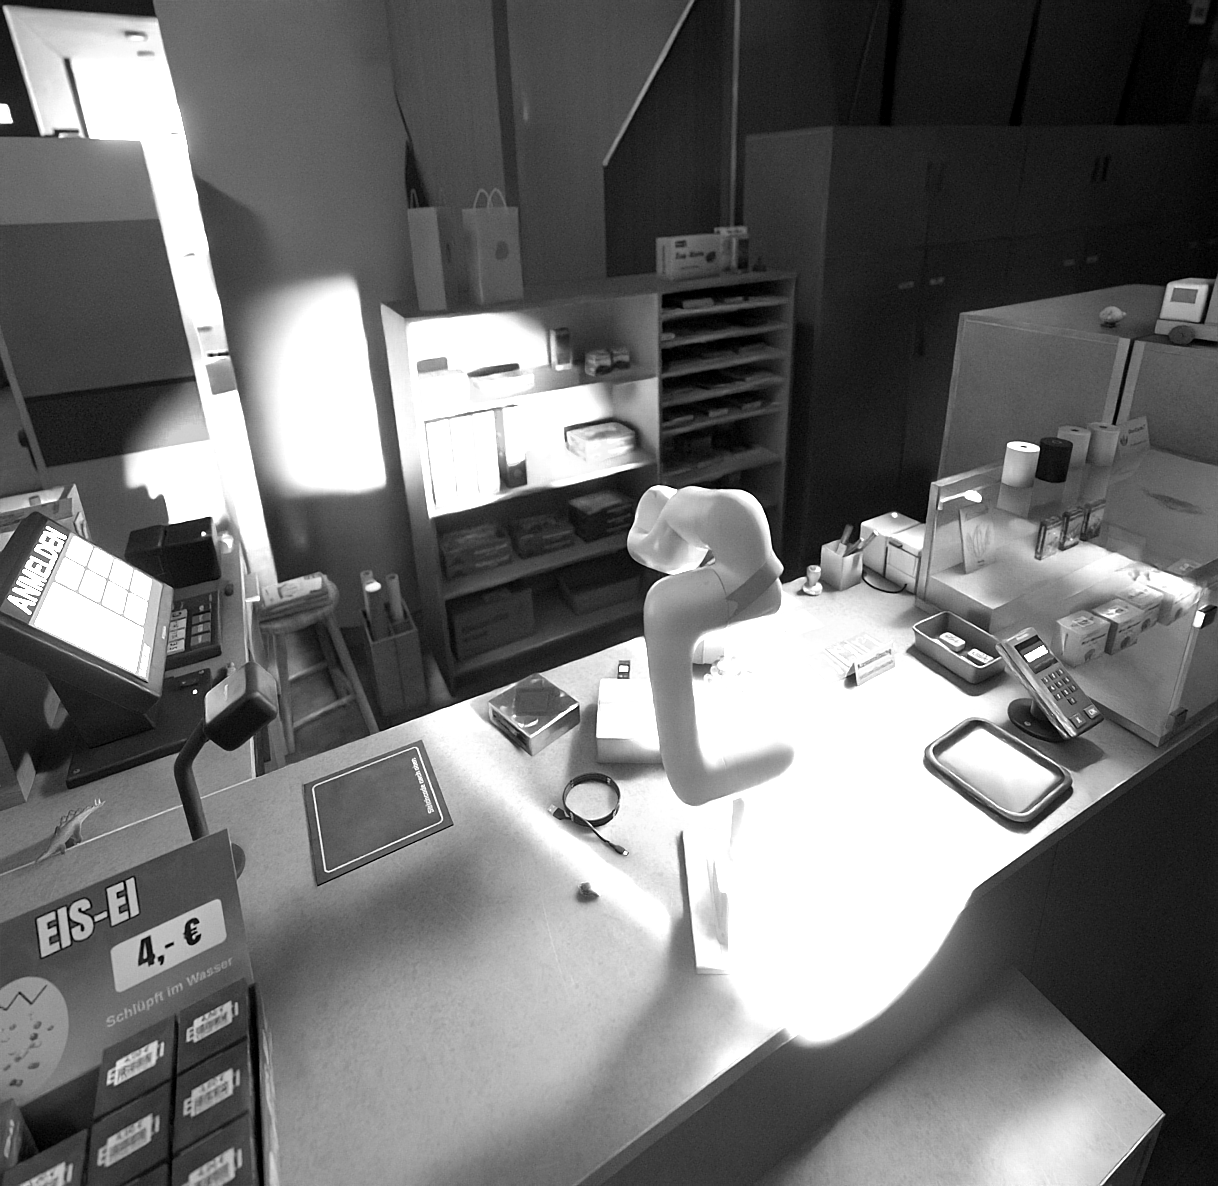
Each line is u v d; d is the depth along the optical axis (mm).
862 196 3035
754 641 1478
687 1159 783
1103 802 1097
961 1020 1029
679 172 3358
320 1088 773
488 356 2834
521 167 2921
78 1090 724
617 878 985
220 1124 656
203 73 2491
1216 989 1710
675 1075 771
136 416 2360
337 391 2862
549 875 992
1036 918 1094
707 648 1376
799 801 1095
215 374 7808
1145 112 4871
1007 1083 961
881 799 1094
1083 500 1774
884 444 3561
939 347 3559
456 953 897
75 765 1191
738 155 3407
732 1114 805
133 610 1248
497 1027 819
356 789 1142
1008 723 1236
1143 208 4082
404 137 2859
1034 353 1857
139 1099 677
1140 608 1397
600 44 2937
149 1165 632
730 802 1098
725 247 3051
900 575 1640
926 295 3405
